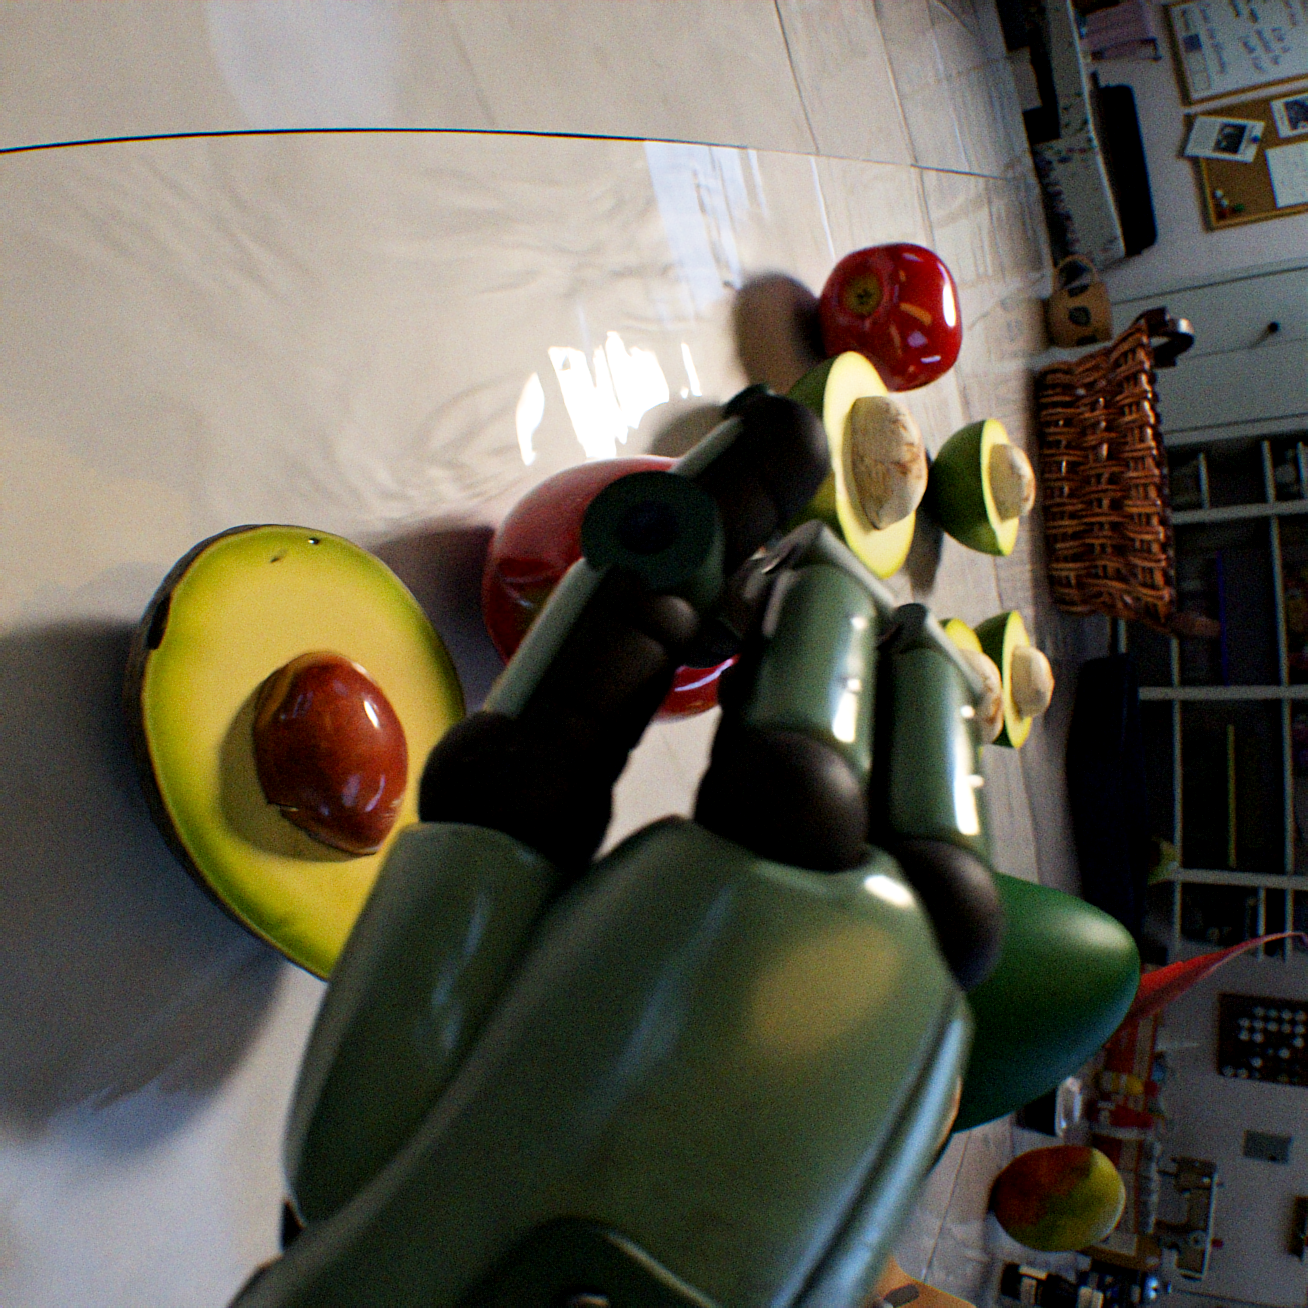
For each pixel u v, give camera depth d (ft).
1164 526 3.478
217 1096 0.540
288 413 0.614
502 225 0.806
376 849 0.519
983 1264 2.236
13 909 0.445
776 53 1.373
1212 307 8.220
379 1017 0.187
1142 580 2.872
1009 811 2.471
